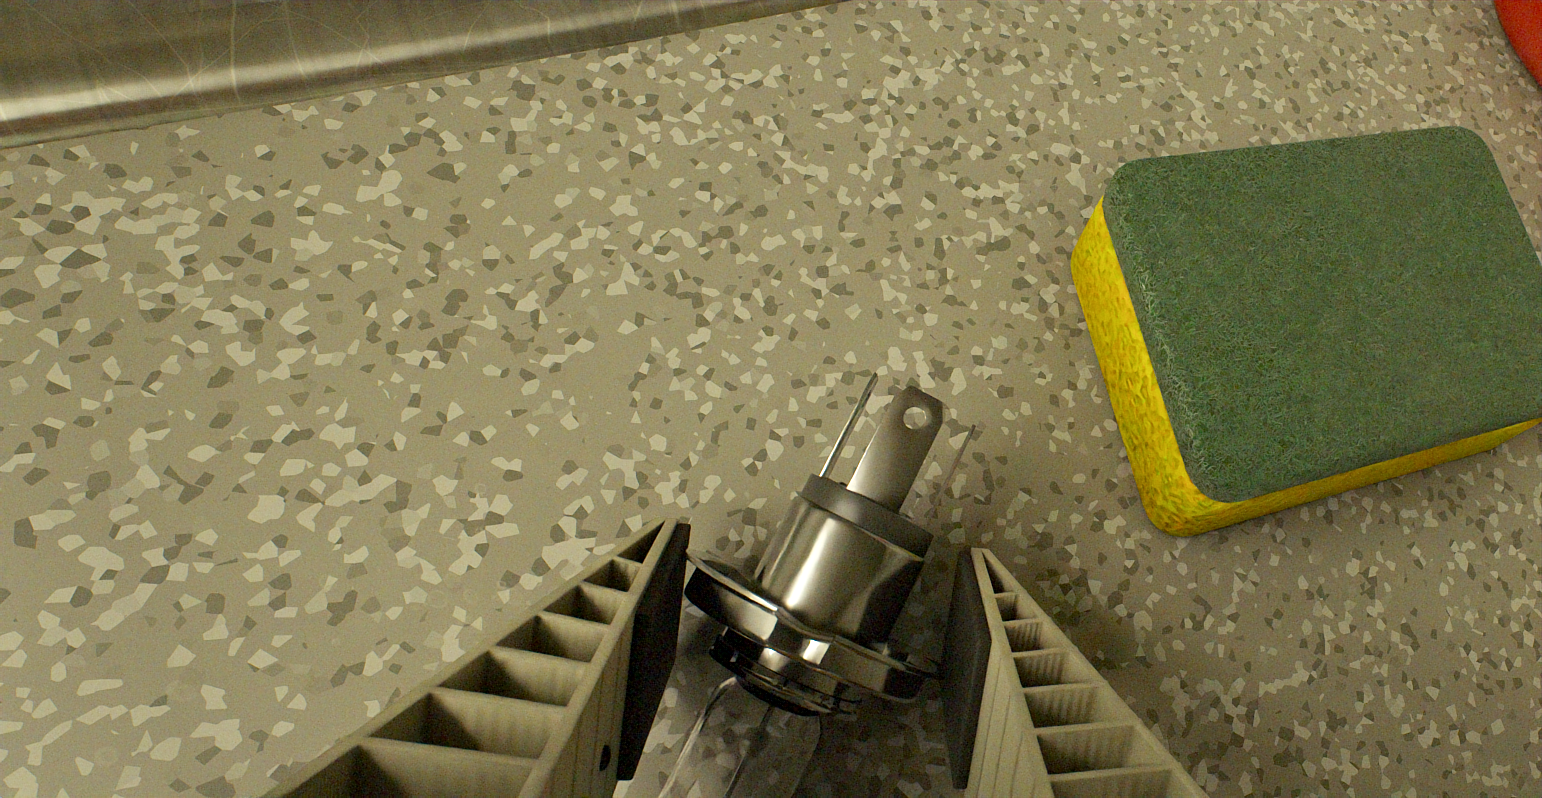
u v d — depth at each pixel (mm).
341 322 170
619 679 127
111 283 162
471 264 180
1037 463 202
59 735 141
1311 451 187
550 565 167
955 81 228
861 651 141
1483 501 236
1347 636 212
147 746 144
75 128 167
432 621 159
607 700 120
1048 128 232
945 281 210
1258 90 258
